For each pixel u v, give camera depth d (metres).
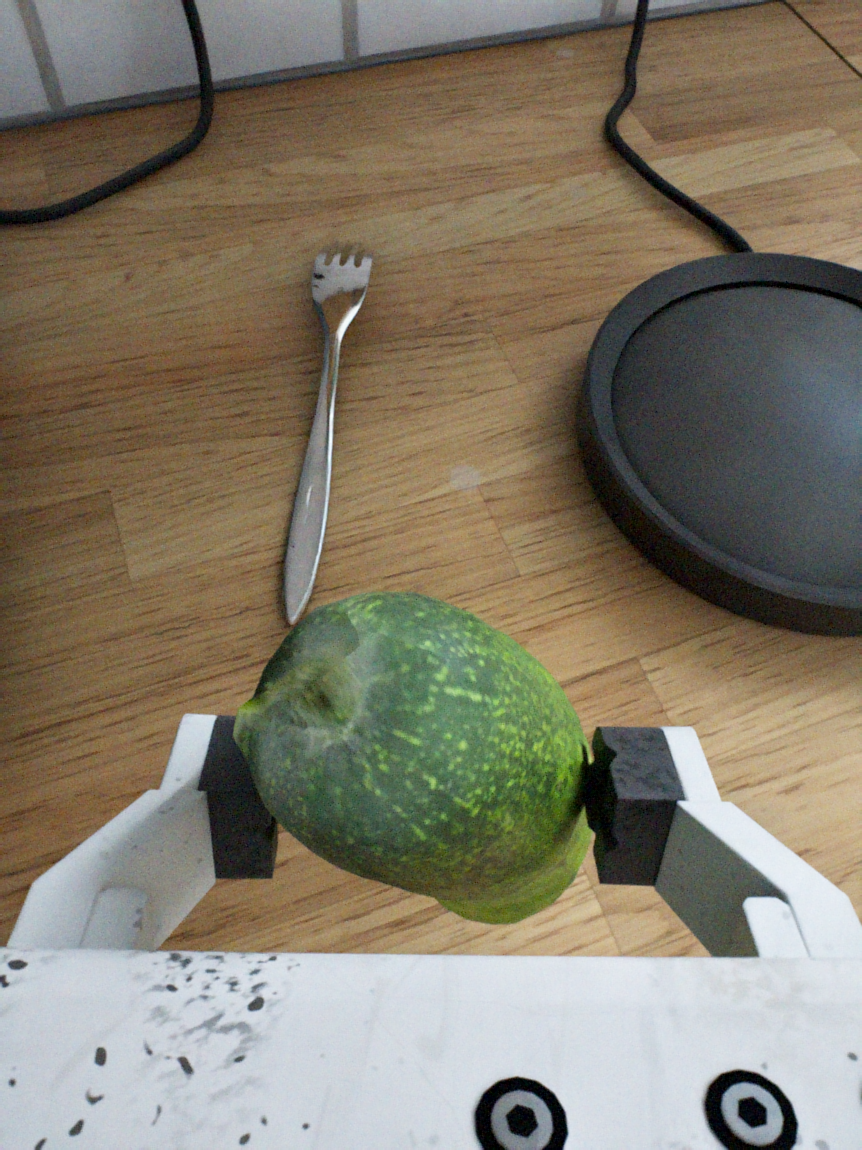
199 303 0.405
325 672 0.109
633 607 0.335
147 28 0.448
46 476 0.354
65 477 0.354
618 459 0.345
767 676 0.323
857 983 0.098
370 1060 0.088
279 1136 0.082
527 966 0.098
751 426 0.361
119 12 0.437
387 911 0.277
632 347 0.382
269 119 0.477
